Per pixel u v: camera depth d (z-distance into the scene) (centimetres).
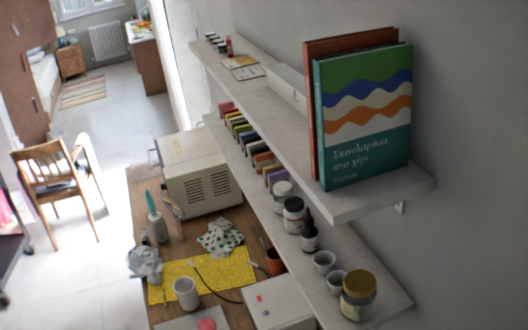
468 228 52.9
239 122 130.9
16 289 256.5
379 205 56.0
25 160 250.1
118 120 483.4
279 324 116.1
